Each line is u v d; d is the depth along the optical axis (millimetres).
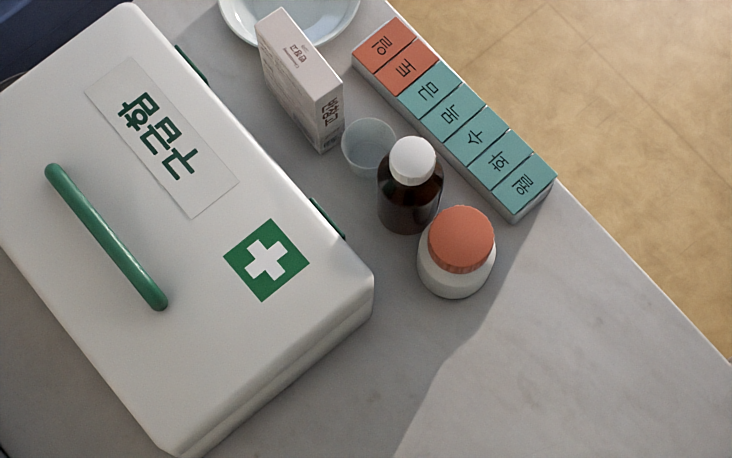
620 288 820
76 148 749
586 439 790
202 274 724
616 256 826
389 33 851
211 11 887
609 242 829
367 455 789
